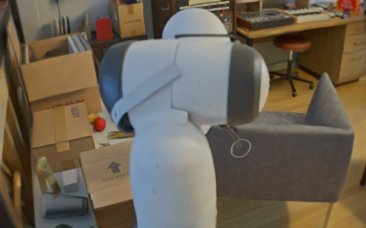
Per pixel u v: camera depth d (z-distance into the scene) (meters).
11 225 0.927
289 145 1.540
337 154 1.517
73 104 1.512
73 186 1.206
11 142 1.268
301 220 1.969
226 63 0.393
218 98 0.394
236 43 0.420
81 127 1.340
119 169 1.061
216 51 0.402
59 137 1.283
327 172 1.573
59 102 1.594
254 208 2.087
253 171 1.645
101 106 1.694
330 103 1.721
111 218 1.092
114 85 0.416
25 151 1.569
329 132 1.483
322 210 2.021
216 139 1.597
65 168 1.314
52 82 1.510
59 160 1.289
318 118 1.701
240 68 0.387
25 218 1.410
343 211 1.994
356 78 3.438
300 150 1.541
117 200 0.942
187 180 0.381
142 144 0.388
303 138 1.512
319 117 1.698
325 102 1.755
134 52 0.420
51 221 1.091
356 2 3.087
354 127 2.781
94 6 2.828
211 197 0.424
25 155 1.563
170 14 2.577
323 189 1.630
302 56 3.745
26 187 1.359
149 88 0.399
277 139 1.538
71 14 2.787
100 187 0.991
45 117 1.425
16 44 1.543
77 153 1.300
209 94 0.393
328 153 1.522
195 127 0.409
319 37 3.408
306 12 3.005
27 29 2.604
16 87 2.011
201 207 0.411
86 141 1.288
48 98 1.563
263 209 2.074
